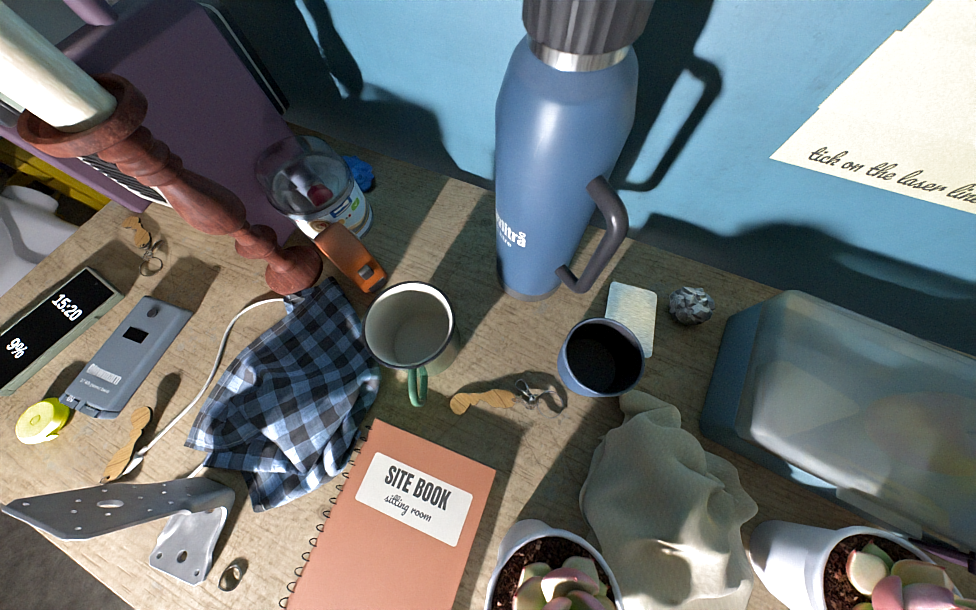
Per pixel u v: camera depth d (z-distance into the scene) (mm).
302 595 270
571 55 141
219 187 278
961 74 194
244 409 305
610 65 147
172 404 348
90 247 434
